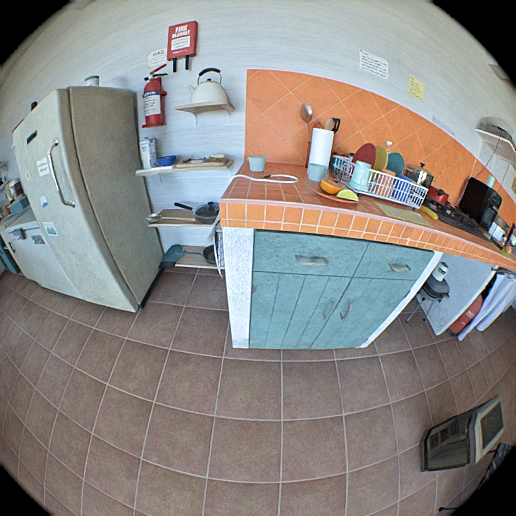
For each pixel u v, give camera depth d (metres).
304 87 0.693
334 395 0.828
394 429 0.583
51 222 0.632
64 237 0.701
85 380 0.741
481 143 0.473
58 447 0.303
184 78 0.674
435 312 1.099
